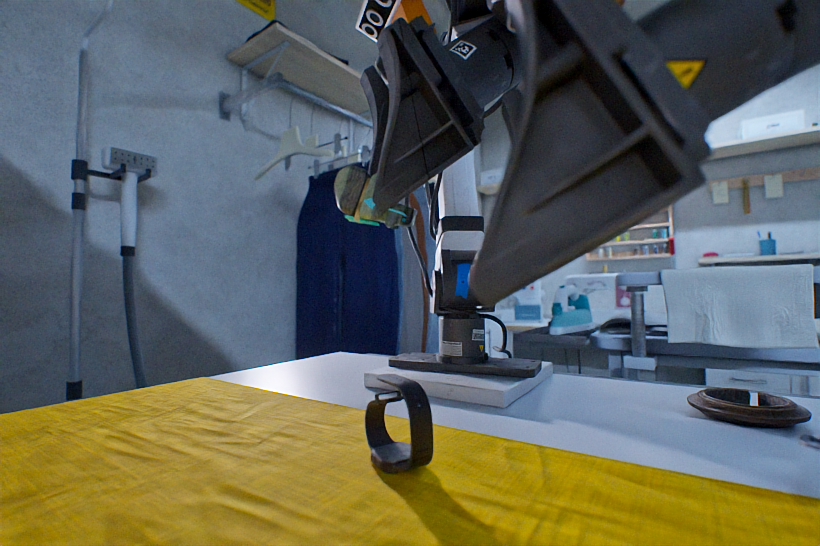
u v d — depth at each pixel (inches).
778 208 84.87
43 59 41.45
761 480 9.87
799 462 10.80
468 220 20.80
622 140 5.68
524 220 5.95
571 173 5.83
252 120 61.43
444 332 20.87
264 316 61.85
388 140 11.07
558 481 9.99
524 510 8.70
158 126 50.48
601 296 105.00
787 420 12.99
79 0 44.12
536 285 102.10
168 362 50.40
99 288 44.82
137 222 48.18
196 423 14.81
